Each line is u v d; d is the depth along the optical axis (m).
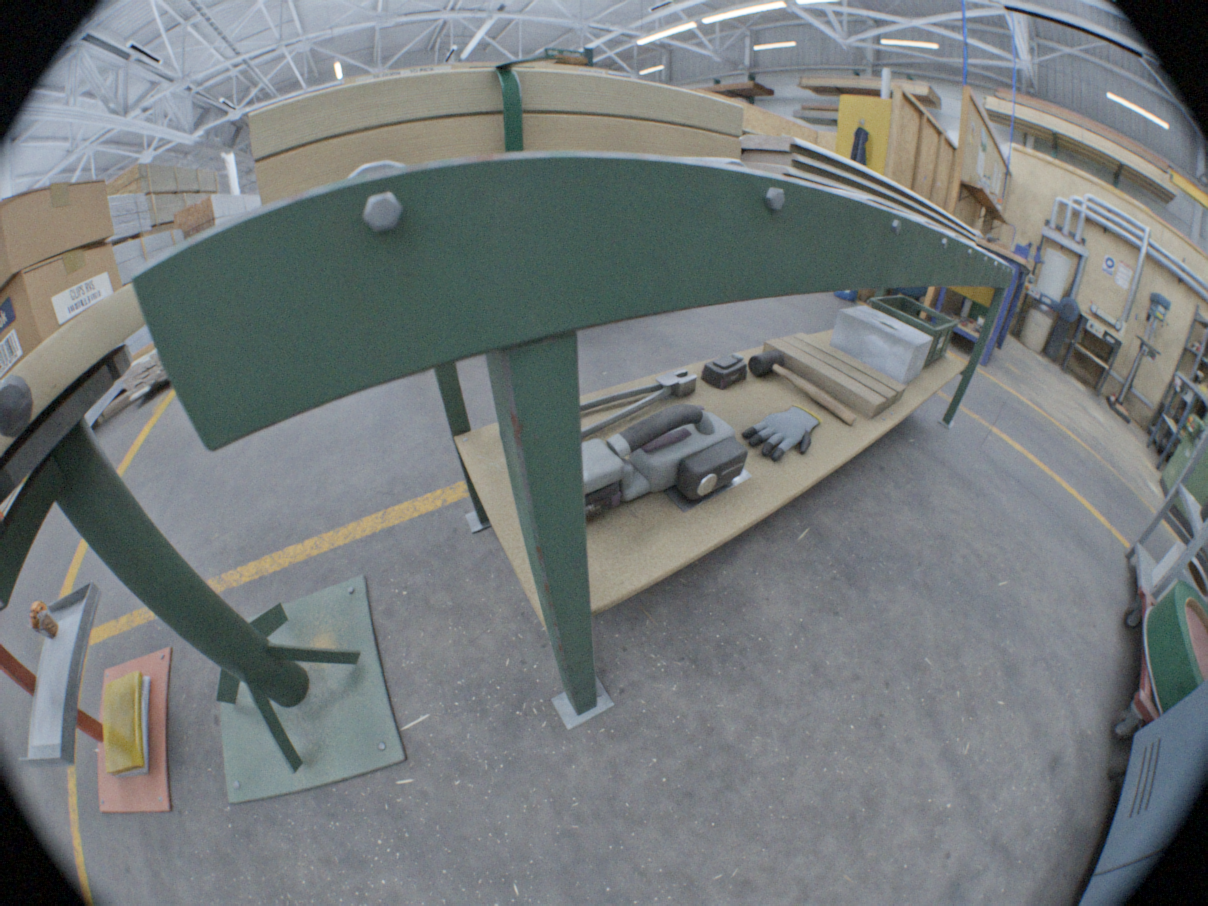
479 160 0.125
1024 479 1.103
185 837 0.233
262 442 1.301
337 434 1.330
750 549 0.938
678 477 0.646
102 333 0.125
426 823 0.454
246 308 0.106
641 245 0.187
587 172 0.150
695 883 0.389
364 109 0.186
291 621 0.719
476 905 0.348
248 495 1.056
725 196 0.192
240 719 0.503
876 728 0.559
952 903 0.209
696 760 0.567
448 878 0.380
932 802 0.403
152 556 0.299
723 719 0.624
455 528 0.992
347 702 0.600
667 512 0.639
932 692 0.587
